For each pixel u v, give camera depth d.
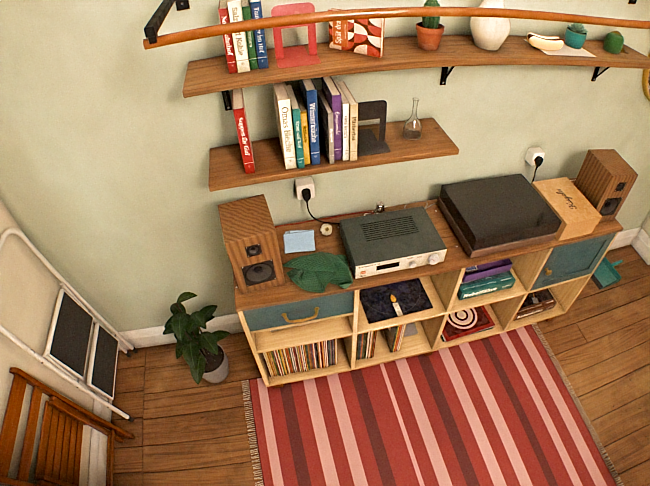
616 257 2.524
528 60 1.125
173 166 1.437
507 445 1.726
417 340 2.064
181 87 1.228
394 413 1.901
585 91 1.534
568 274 1.789
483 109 1.524
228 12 0.972
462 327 2.088
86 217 1.506
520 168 1.809
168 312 2.057
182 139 1.366
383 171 1.664
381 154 1.333
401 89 1.398
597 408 1.792
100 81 1.139
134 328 2.104
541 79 1.458
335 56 1.116
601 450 1.630
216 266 1.875
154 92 1.216
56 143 1.246
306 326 1.737
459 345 2.148
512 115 1.570
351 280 1.414
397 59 1.089
